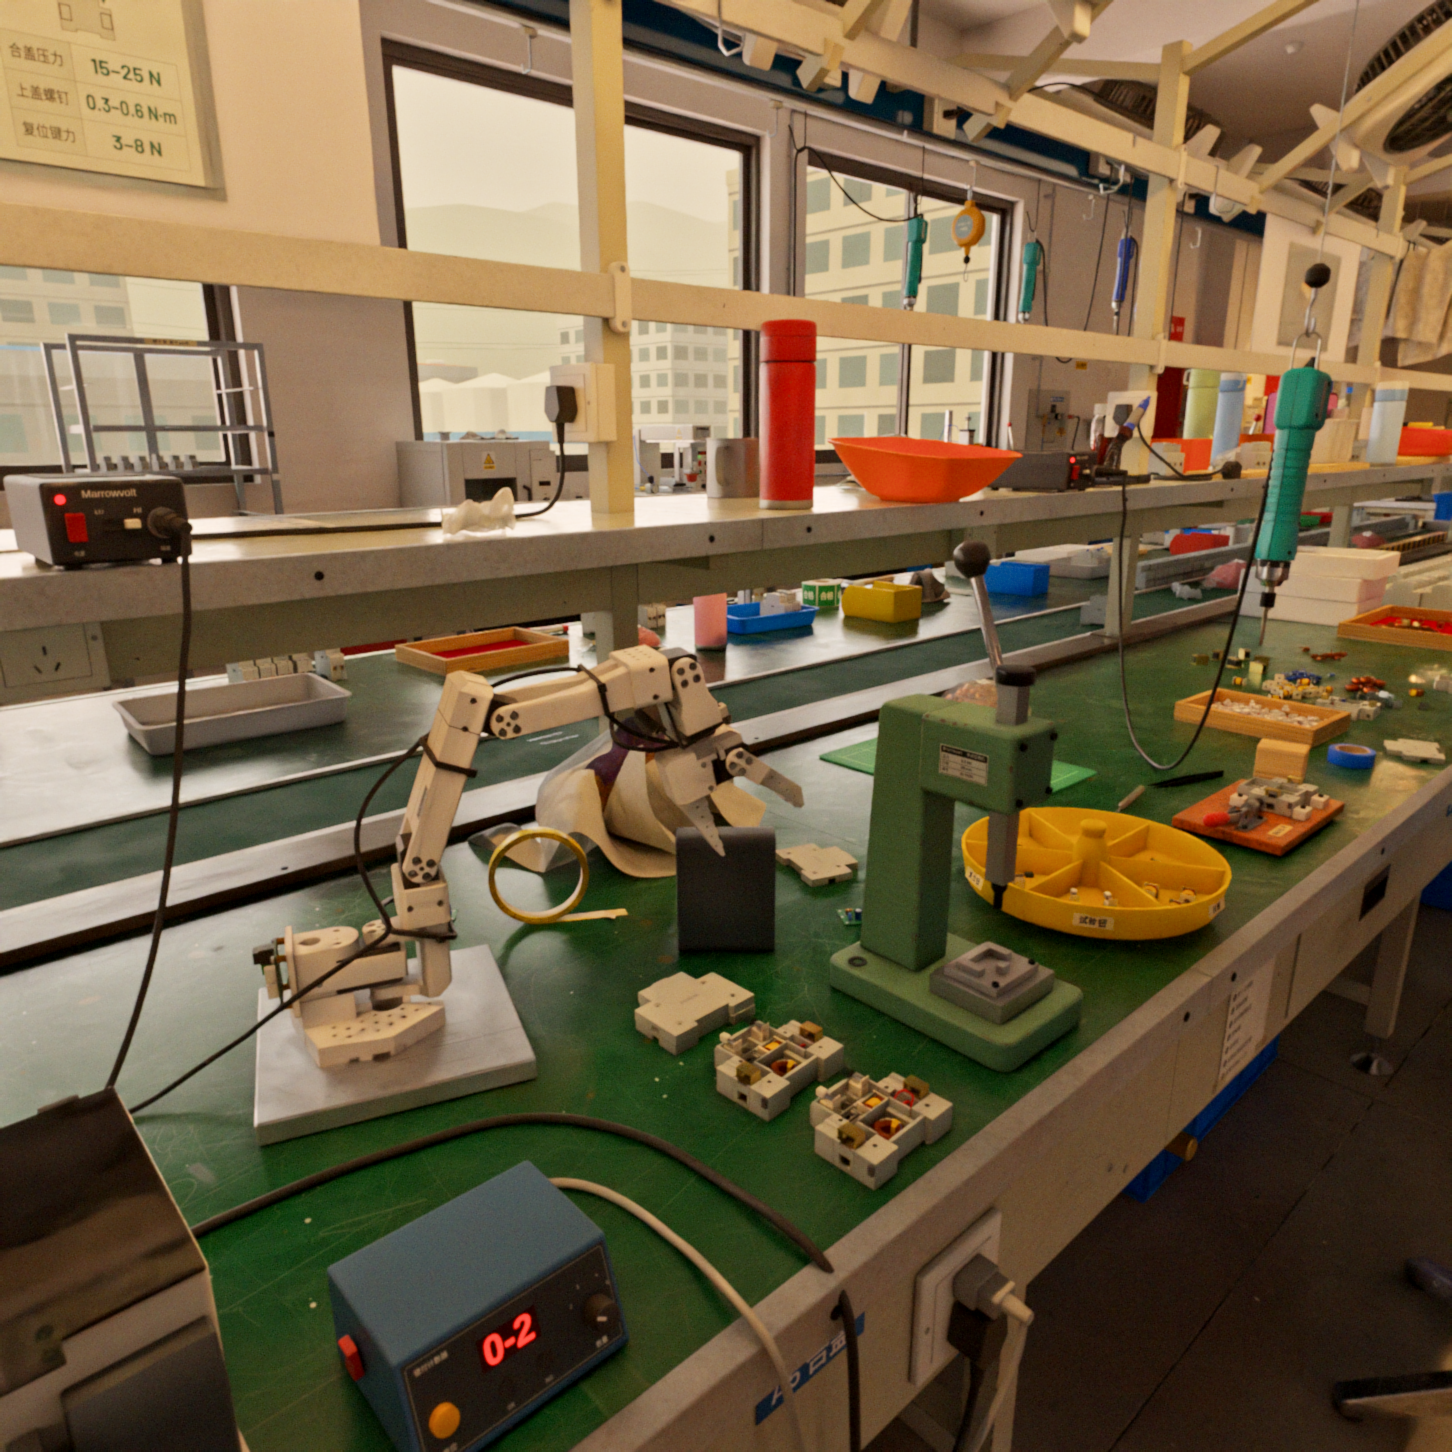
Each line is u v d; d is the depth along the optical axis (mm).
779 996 801
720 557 1100
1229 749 1417
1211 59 1825
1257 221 3701
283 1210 582
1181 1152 945
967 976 738
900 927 789
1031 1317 617
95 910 926
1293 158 2070
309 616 987
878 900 801
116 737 1503
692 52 1954
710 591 1332
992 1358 644
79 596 692
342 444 4269
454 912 941
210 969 846
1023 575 2755
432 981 721
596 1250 488
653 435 4984
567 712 706
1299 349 2445
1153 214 1931
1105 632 2163
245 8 843
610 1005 789
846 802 1221
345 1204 586
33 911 925
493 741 1473
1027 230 7166
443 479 4109
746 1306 502
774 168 5527
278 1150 631
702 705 746
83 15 772
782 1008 784
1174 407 8696
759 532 1110
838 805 1212
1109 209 7813
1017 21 6042
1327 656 1962
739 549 1095
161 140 820
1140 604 2614
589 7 1058
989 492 1586
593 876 1020
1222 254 8918
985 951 764
